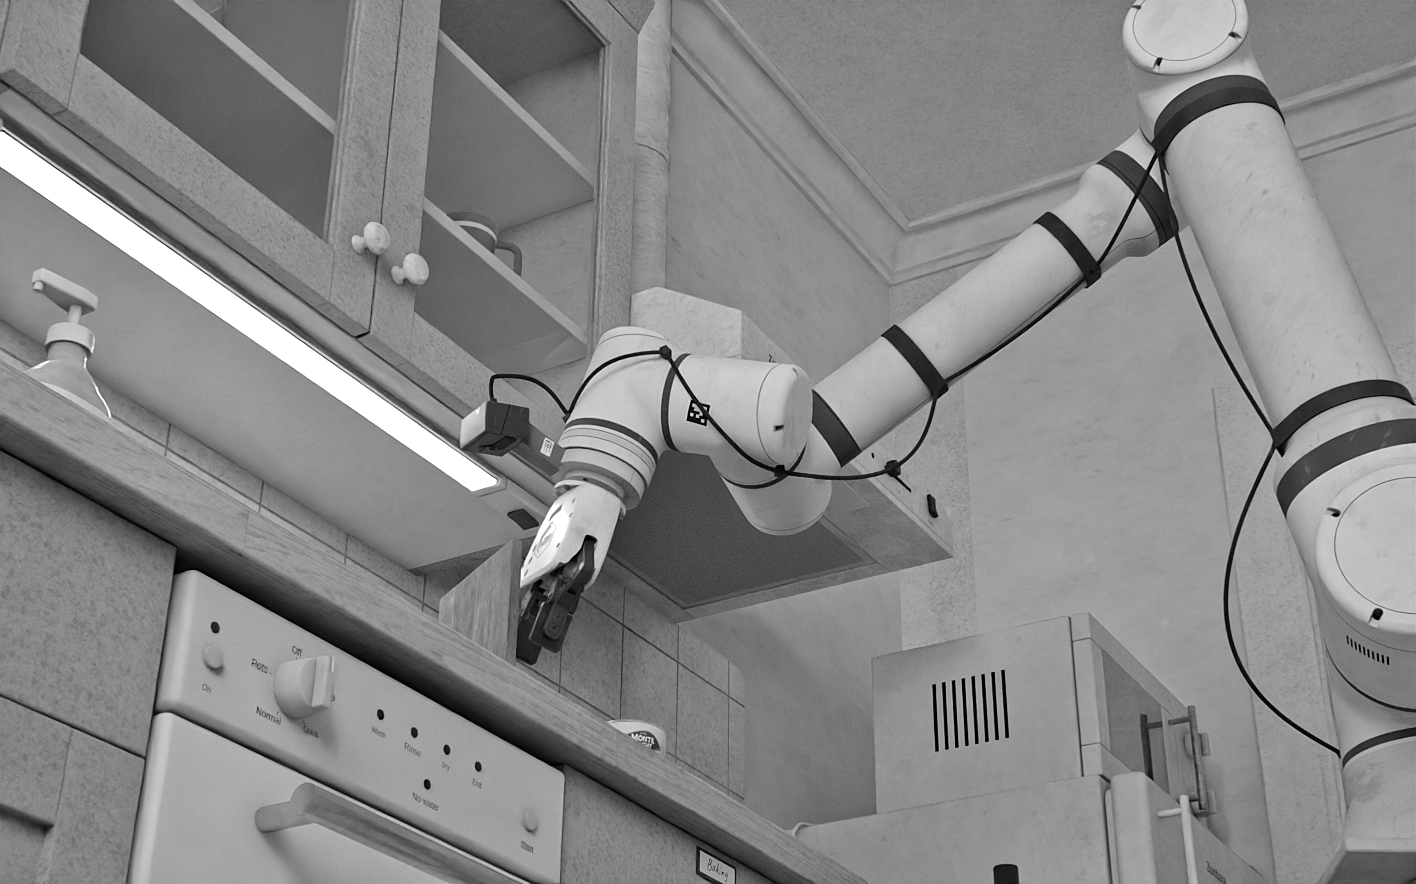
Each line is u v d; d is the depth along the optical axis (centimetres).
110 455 134.7
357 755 152.1
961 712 317.5
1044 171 409.8
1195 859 304.3
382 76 229.1
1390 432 183.0
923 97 390.6
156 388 225.2
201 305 211.2
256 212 204.1
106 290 209.1
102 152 190.1
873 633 383.2
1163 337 393.1
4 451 131.7
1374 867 183.1
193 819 136.9
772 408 206.9
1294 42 376.8
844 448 221.4
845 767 359.5
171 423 231.7
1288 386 191.3
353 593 152.7
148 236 198.6
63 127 187.1
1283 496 188.9
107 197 194.7
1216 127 205.0
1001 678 316.4
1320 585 180.2
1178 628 366.1
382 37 231.0
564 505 209.0
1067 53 379.6
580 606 296.1
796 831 315.7
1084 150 404.0
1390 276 374.7
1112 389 393.9
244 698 143.2
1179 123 207.7
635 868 182.5
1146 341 394.6
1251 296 196.6
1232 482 370.2
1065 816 296.7
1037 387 402.6
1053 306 222.1
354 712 152.9
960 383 412.3
